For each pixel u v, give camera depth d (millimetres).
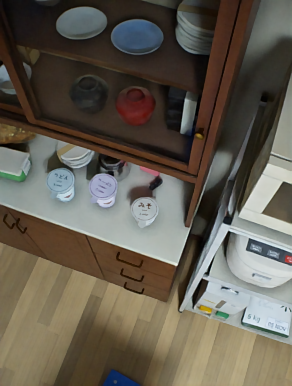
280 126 680
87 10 816
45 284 2085
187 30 746
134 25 810
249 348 2044
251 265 1105
